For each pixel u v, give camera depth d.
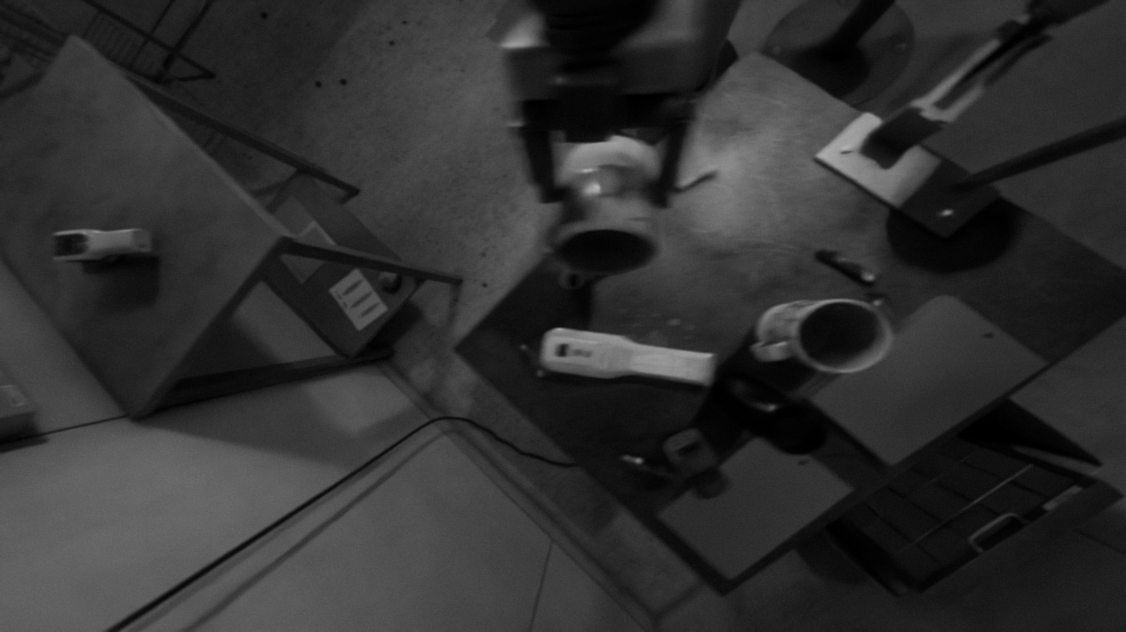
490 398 1.444
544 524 1.332
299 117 1.650
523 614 0.953
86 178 0.734
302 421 0.990
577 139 0.196
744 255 0.460
